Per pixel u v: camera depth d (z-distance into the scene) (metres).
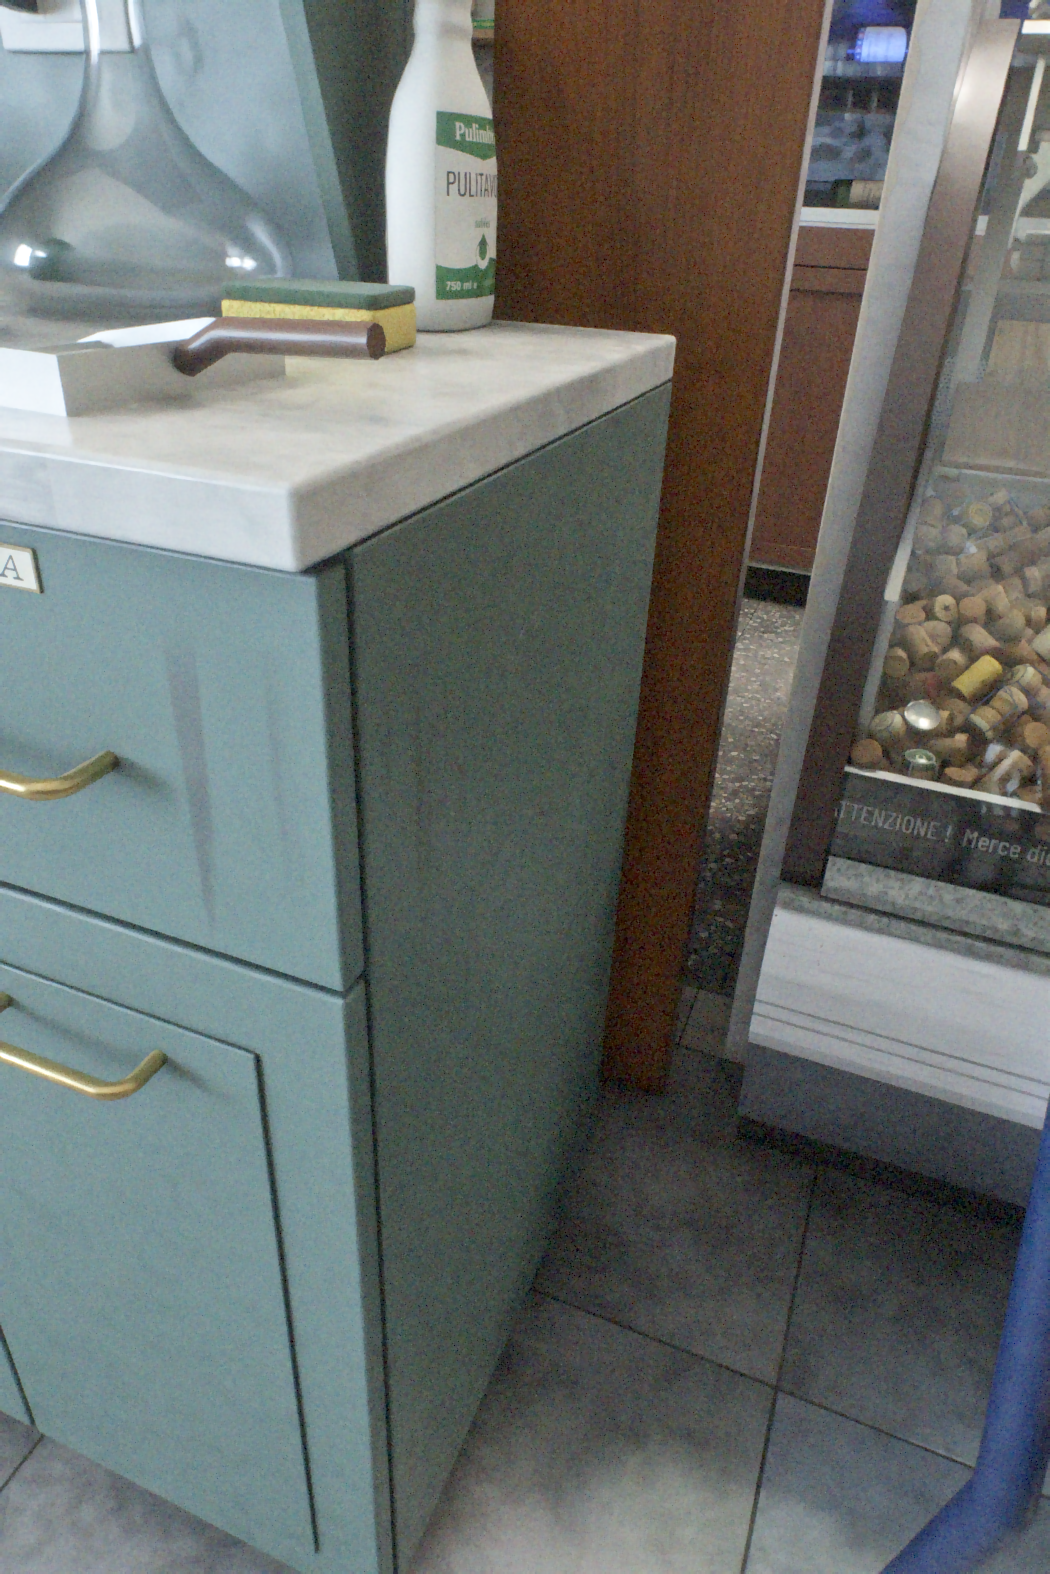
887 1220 1.134
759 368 0.852
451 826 0.506
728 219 0.812
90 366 0.395
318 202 0.741
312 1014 0.451
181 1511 0.859
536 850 0.655
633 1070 1.267
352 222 0.660
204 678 0.386
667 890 1.125
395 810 0.440
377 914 0.446
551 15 0.795
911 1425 0.944
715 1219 1.126
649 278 0.853
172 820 0.429
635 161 0.819
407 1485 0.699
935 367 0.798
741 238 0.814
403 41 0.669
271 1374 0.614
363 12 0.623
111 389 0.407
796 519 2.713
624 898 1.153
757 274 0.822
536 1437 0.921
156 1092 0.522
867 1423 0.945
